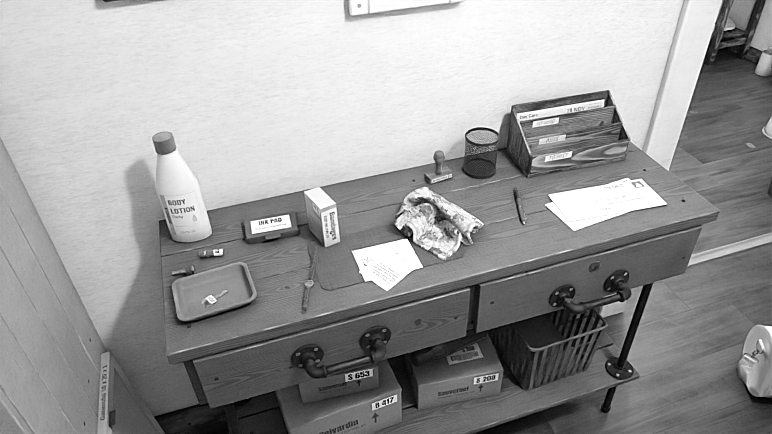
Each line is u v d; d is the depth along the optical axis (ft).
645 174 4.734
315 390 4.853
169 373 5.444
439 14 4.201
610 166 4.838
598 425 6.005
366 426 5.148
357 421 5.045
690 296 7.353
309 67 4.127
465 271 3.920
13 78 3.568
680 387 6.325
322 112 4.365
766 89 11.600
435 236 4.177
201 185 4.404
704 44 5.081
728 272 7.662
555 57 4.732
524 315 4.313
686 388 6.313
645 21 4.802
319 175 4.684
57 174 4.006
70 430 3.766
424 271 3.932
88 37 3.567
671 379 6.408
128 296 4.788
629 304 7.282
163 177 3.911
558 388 5.559
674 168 9.556
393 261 4.001
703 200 4.441
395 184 4.729
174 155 3.843
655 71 5.151
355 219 4.394
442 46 4.357
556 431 5.968
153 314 4.979
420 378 5.258
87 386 4.311
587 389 5.540
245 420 5.393
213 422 5.981
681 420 6.018
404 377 5.709
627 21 4.747
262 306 3.728
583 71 4.903
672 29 4.938
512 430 5.993
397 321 3.902
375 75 4.324
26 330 3.441
